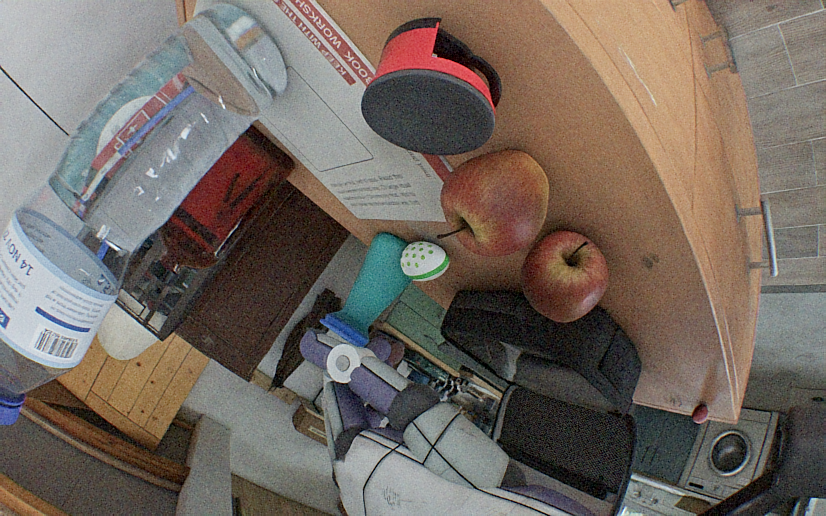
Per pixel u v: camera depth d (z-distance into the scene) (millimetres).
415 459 109
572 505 88
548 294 201
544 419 449
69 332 152
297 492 2279
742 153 332
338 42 188
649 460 2297
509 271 334
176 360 1520
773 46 434
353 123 261
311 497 2324
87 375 1269
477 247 191
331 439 144
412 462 108
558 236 211
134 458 1185
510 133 186
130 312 793
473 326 382
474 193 170
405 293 2187
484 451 106
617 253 212
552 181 198
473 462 102
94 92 439
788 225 749
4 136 273
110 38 382
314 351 149
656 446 2333
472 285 424
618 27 142
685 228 155
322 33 187
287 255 1838
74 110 412
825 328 808
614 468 322
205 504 1137
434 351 2261
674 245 170
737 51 534
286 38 207
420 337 2220
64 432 1006
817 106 422
